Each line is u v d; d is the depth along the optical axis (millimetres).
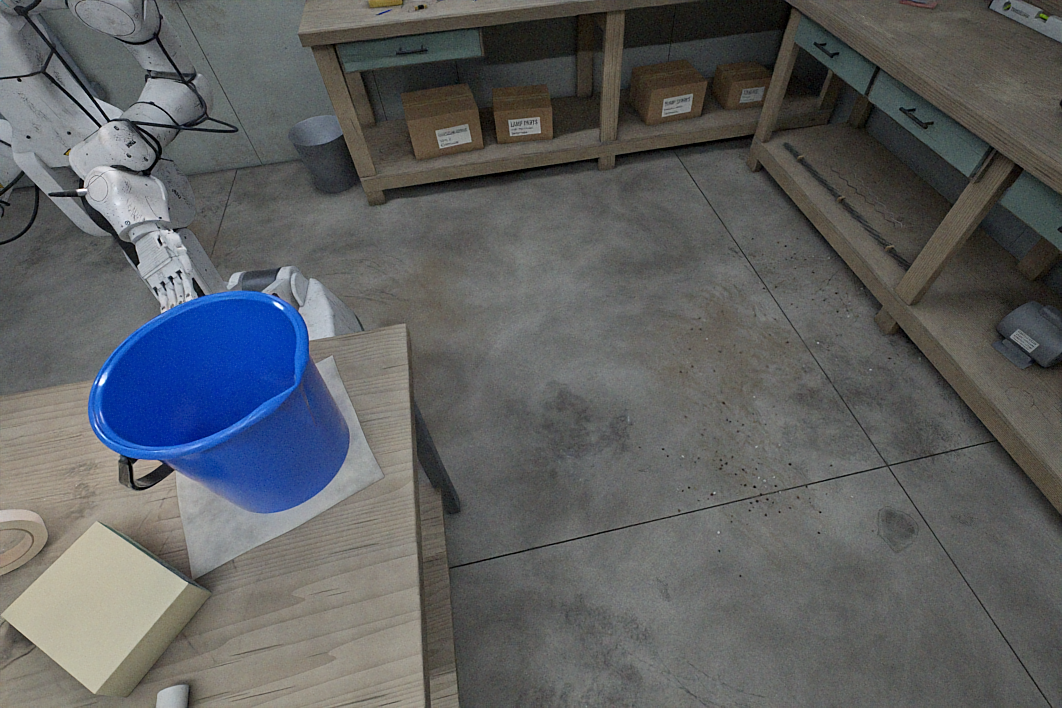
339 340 1053
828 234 2318
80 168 882
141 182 898
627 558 1583
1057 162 1336
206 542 801
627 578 1547
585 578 1551
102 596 700
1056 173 1327
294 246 2561
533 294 2303
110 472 883
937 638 1426
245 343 837
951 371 1819
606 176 2857
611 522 1654
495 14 2120
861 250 2162
